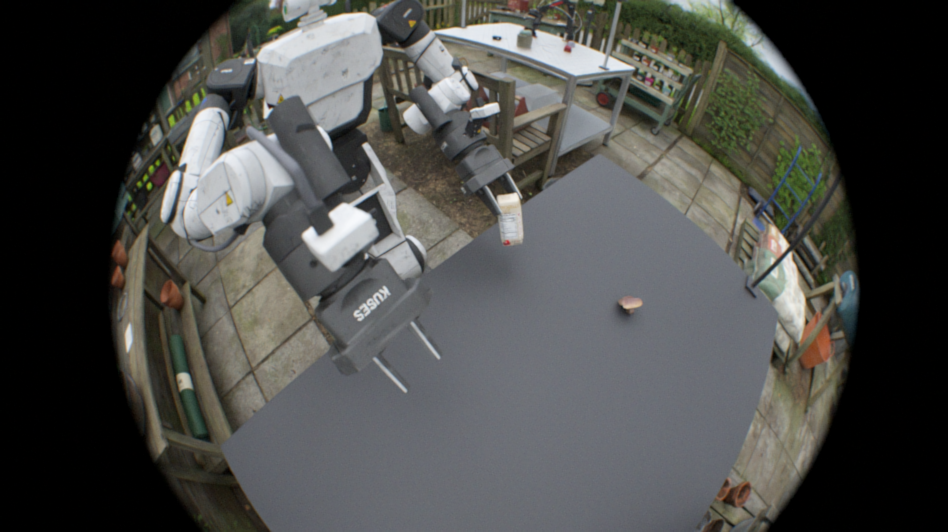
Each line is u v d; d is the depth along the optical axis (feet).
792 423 3.590
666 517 1.305
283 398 1.639
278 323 4.597
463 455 1.585
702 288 2.280
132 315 1.696
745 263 5.358
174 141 4.719
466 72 2.174
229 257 5.247
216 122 0.980
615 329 2.047
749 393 1.752
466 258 2.286
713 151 8.832
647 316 2.111
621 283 2.251
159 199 6.586
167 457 1.557
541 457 1.593
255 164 0.560
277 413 1.578
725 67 5.845
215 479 2.289
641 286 2.248
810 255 6.046
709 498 1.320
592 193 2.766
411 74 10.124
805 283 5.969
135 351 1.484
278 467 1.381
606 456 1.589
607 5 19.509
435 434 1.640
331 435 1.566
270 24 31.892
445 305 2.080
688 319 2.112
